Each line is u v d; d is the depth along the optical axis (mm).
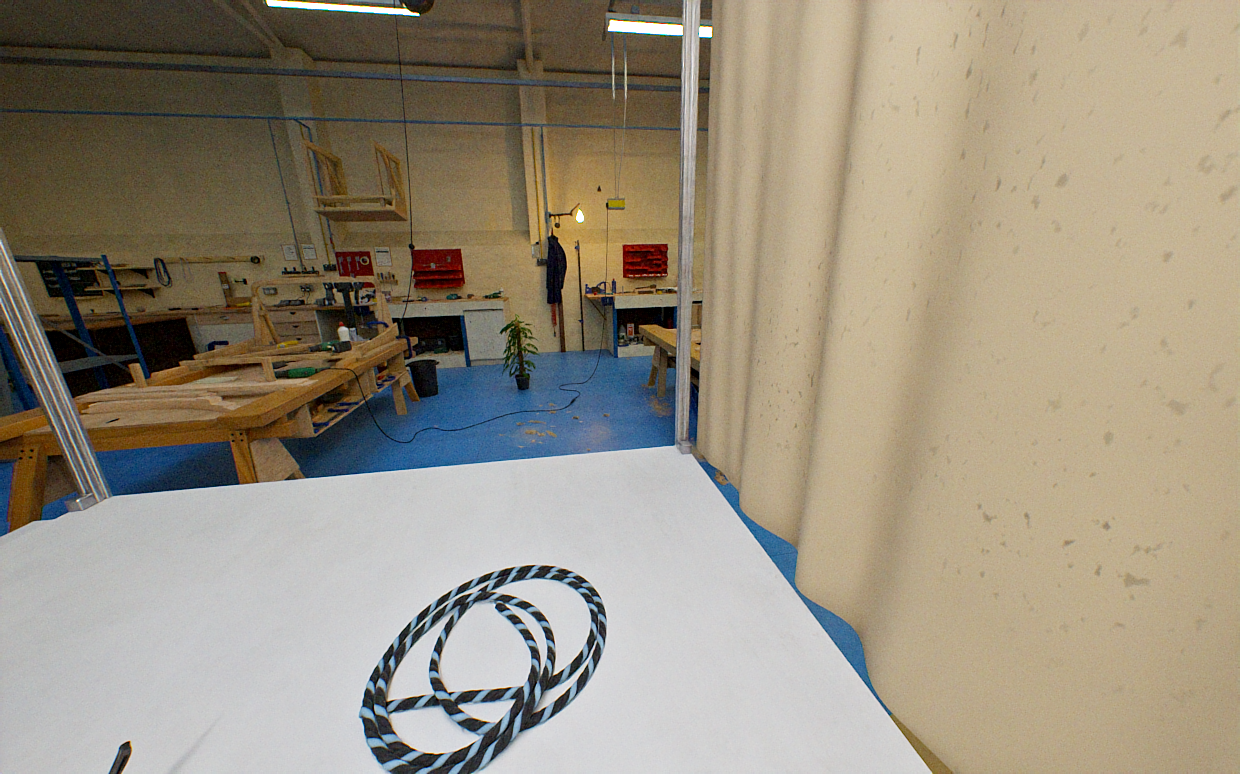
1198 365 146
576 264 5879
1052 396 182
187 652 338
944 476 231
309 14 4459
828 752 257
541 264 5759
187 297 5189
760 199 447
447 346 5692
